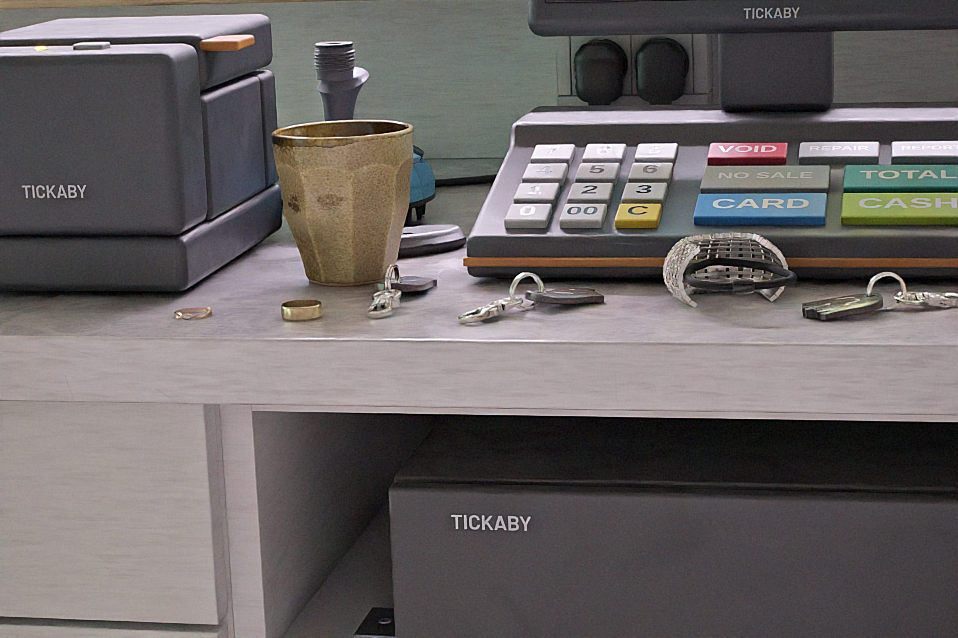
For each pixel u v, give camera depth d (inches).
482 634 44.73
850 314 42.41
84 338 43.53
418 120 65.84
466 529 44.29
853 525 42.70
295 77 66.30
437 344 42.09
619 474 44.44
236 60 50.09
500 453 46.28
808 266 45.68
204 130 48.06
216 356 43.04
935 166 48.16
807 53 51.94
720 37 52.33
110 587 46.19
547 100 64.94
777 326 42.15
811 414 43.15
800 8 50.81
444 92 65.50
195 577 45.75
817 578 43.08
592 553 43.88
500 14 64.65
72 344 43.59
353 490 53.79
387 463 57.27
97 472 45.66
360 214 46.76
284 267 49.89
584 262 46.60
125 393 43.60
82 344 43.55
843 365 40.63
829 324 42.15
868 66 62.89
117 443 45.43
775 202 47.01
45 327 44.50
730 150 50.03
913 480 43.28
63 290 47.49
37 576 46.48
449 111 65.60
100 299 47.09
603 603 44.07
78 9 67.18
